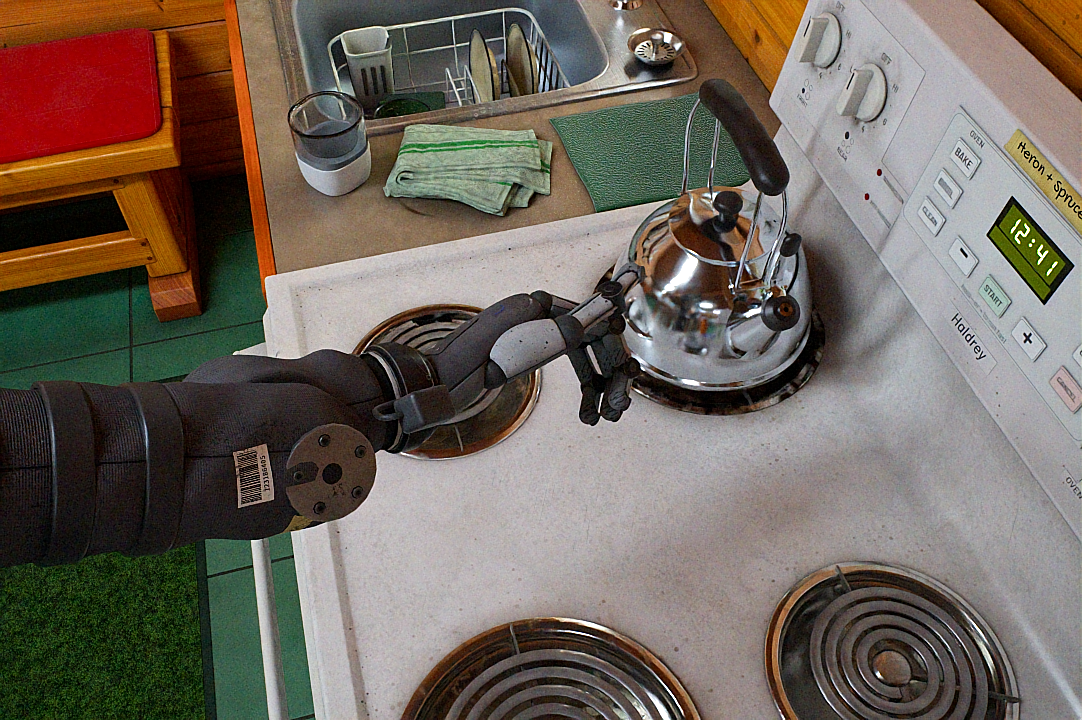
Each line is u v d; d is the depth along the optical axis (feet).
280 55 4.476
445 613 2.626
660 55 4.413
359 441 1.477
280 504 1.423
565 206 3.824
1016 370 2.455
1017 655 2.548
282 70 4.410
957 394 2.800
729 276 2.845
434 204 3.832
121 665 5.594
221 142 8.114
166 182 7.118
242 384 1.476
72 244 6.828
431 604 2.642
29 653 5.640
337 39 4.989
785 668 2.559
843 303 3.243
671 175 3.922
